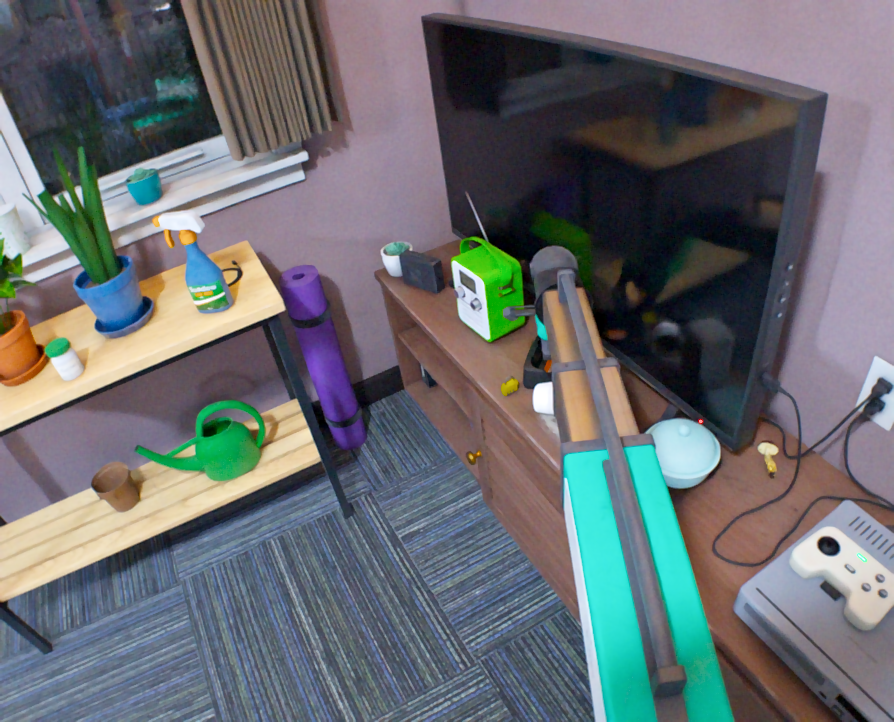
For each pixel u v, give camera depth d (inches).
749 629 29.82
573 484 22.47
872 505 34.13
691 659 16.53
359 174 64.70
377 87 60.54
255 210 61.22
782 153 25.34
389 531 65.07
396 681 51.66
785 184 25.90
